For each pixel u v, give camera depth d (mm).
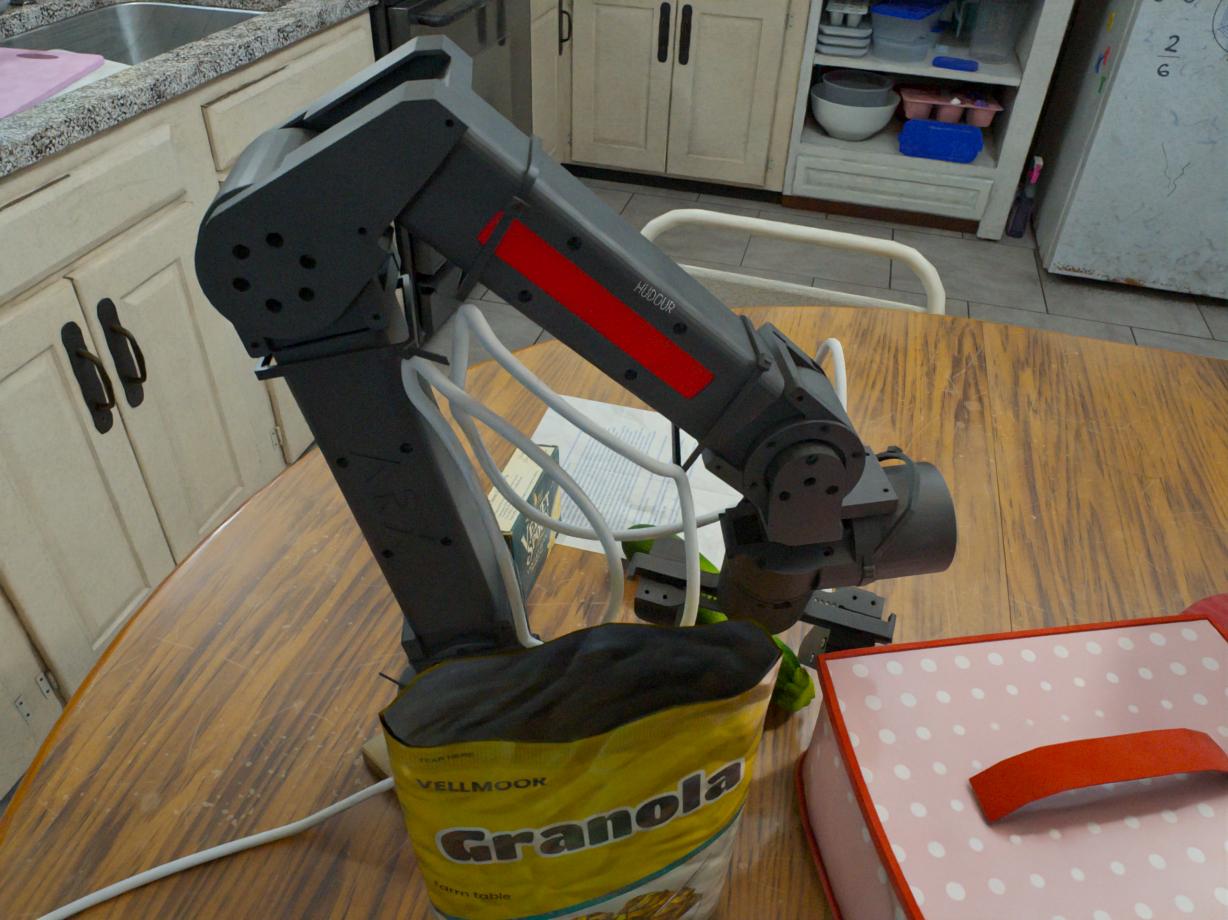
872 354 1016
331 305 342
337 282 337
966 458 871
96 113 1206
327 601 706
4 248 1115
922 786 475
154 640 671
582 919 426
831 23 2824
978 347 1035
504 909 414
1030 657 545
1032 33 2746
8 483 1188
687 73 2990
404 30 1885
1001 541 780
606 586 727
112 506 1395
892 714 509
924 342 1040
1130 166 2540
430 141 308
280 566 735
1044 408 942
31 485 1227
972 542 778
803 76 2896
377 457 409
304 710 627
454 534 444
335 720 621
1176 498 832
